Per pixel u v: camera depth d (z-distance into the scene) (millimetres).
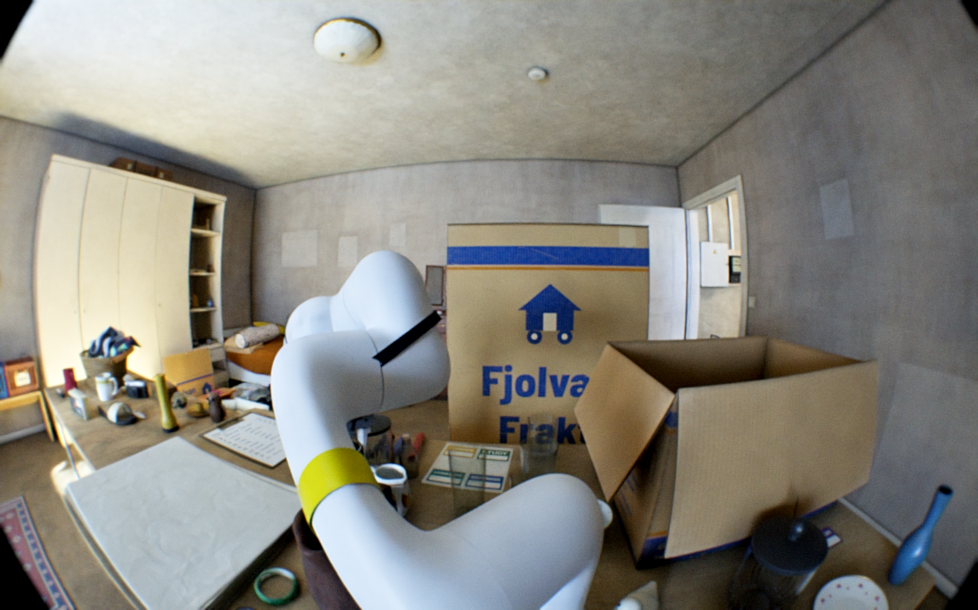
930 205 452
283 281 3687
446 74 1787
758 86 1420
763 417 298
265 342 3038
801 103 1188
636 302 892
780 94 1356
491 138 2844
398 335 281
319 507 132
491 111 2319
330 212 3592
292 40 1192
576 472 634
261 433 684
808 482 263
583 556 153
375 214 3540
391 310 290
